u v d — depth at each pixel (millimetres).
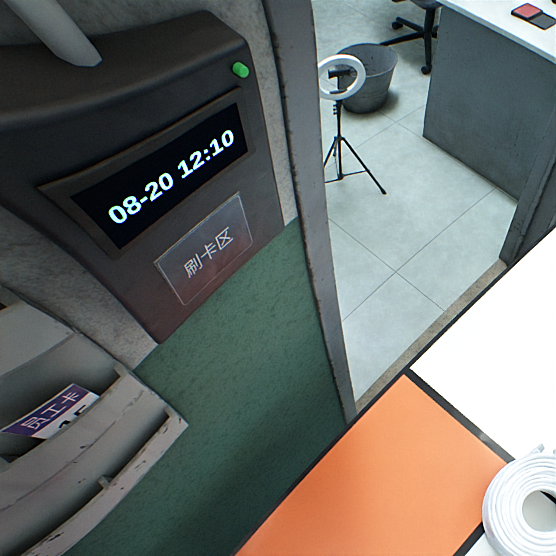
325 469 749
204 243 364
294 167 453
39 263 288
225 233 380
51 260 292
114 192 255
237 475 862
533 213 1669
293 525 709
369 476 760
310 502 727
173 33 251
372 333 1783
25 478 366
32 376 329
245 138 318
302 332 744
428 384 830
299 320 710
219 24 262
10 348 288
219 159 310
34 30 220
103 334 367
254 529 692
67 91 222
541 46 1430
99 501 466
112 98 229
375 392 1713
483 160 2050
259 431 835
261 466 947
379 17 2472
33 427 340
